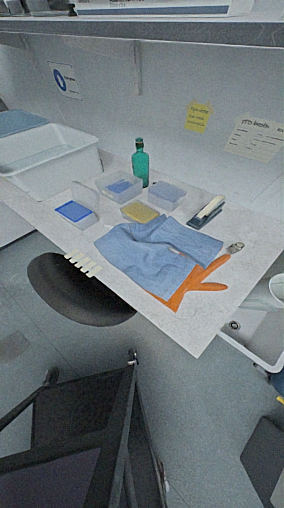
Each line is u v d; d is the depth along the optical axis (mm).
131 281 457
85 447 423
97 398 804
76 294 400
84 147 581
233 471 781
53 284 381
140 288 445
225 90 379
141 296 433
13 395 953
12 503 381
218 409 900
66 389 825
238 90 365
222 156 509
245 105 379
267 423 829
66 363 1032
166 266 467
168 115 508
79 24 257
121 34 234
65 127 672
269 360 767
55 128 711
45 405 794
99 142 843
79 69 569
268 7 265
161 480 752
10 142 648
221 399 922
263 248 507
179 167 651
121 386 690
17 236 1467
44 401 802
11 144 654
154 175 735
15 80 854
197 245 501
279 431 771
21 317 1192
